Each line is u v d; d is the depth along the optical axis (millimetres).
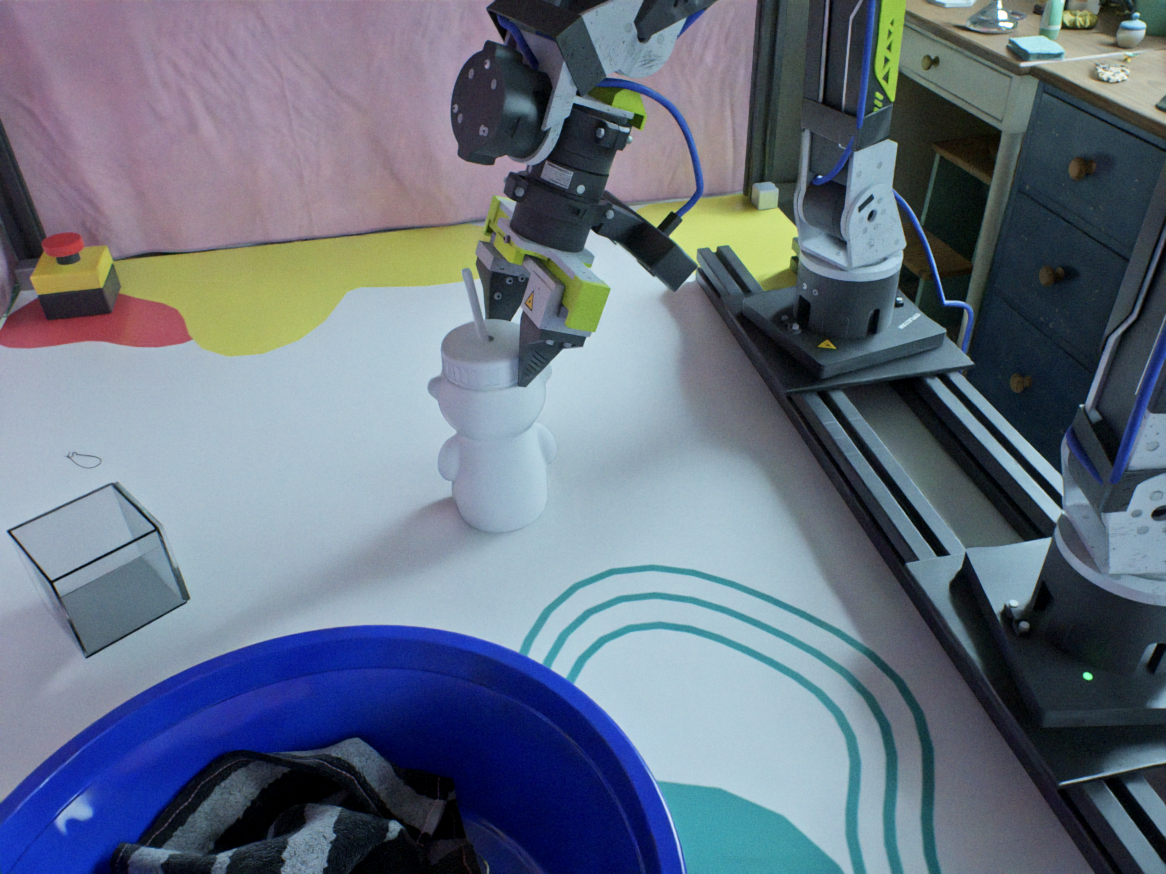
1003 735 638
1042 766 573
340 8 1127
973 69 1954
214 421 944
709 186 1357
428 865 538
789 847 581
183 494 855
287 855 512
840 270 893
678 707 664
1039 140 1793
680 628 721
